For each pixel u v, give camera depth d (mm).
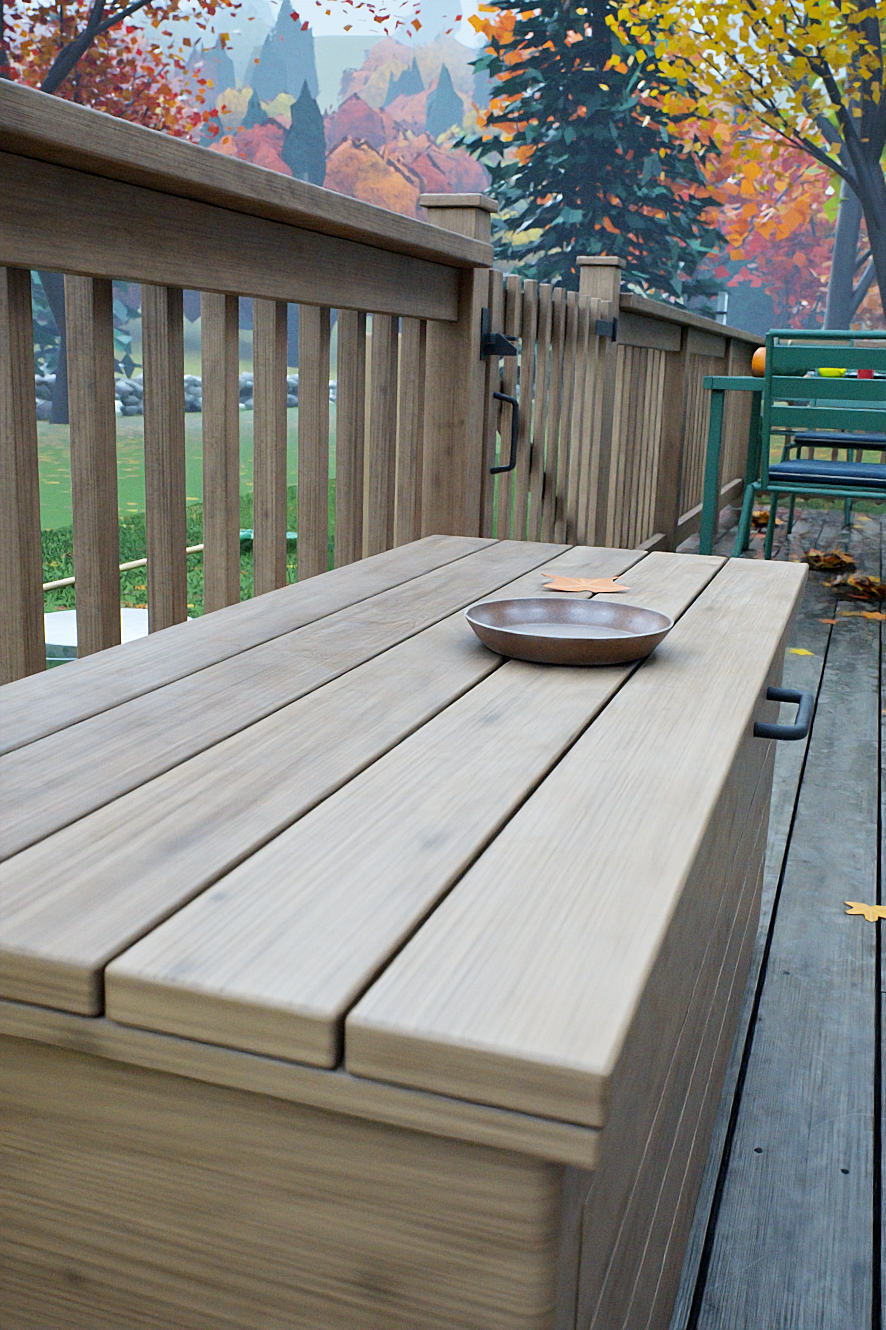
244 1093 497
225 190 1263
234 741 784
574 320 2848
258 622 1137
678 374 4582
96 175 1159
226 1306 522
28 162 1066
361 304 1769
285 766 739
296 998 472
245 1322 521
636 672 1000
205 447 1531
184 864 592
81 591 1312
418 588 1336
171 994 483
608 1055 441
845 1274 1087
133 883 569
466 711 869
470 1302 483
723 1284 1070
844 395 3378
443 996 477
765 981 1606
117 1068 515
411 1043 454
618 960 511
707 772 755
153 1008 487
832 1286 1072
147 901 551
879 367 3310
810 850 2055
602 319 3190
